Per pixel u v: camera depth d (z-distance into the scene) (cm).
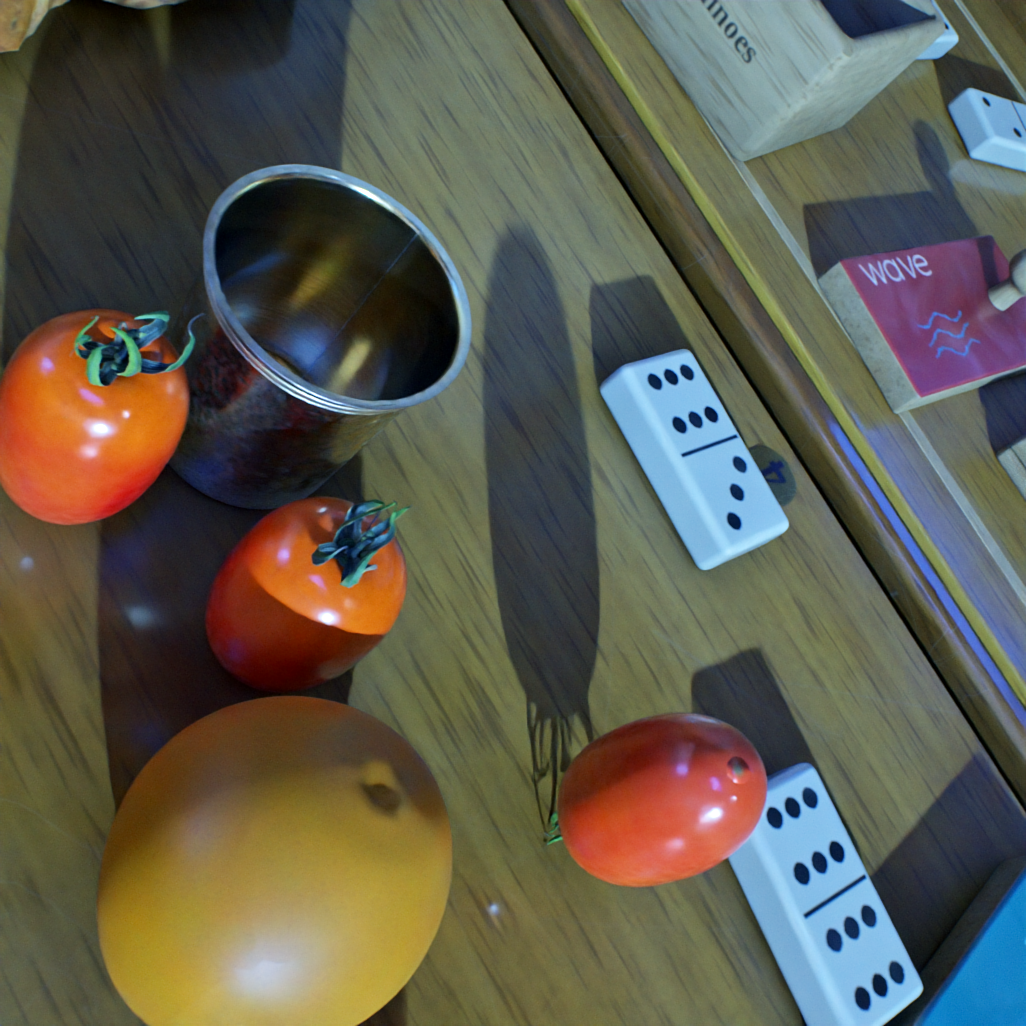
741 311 33.8
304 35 29.2
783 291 35.0
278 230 21.4
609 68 36.0
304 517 18.3
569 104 35.6
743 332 33.9
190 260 24.6
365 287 22.4
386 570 18.5
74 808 18.9
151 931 15.1
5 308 22.0
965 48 49.4
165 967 15.1
